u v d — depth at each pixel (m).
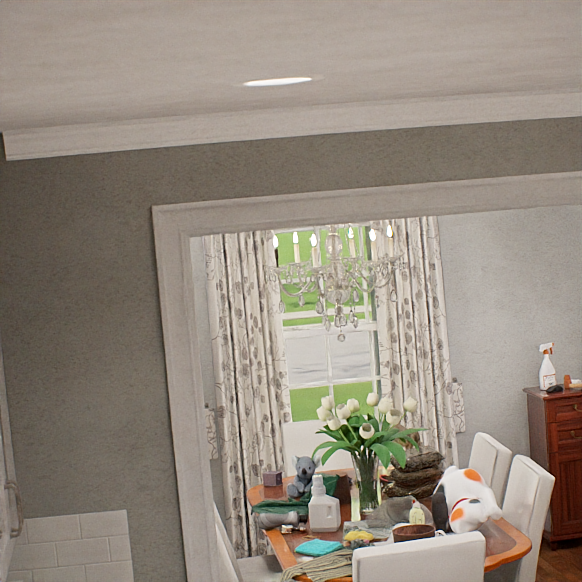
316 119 3.944
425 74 3.025
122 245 3.925
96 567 3.966
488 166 4.043
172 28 1.803
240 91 3.102
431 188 4.001
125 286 3.934
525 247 8.310
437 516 5.746
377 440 6.212
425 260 8.092
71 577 3.959
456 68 2.913
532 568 5.711
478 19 1.983
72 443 3.943
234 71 2.557
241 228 3.952
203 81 2.728
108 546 3.967
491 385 8.338
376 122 3.977
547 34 2.281
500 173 4.049
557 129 4.062
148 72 2.420
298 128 3.951
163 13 1.644
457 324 8.287
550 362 8.171
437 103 3.959
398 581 4.798
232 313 7.961
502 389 8.348
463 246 8.261
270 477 6.986
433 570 4.816
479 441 6.638
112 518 3.963
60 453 3.941
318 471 7.443
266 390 8.021
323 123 3.953
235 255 7.963
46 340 3.915
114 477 3.964
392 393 8.151
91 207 3.908
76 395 3.936
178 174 3.932
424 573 4.811
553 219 8.321
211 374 8.122
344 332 8.249
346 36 2.091
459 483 5.813
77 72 2.293
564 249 8.342
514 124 4.045
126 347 3.945
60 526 3.946
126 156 3.911
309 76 2.792
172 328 3.942
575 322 8.380
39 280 3.902
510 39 2.330
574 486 8.012
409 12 1.838
